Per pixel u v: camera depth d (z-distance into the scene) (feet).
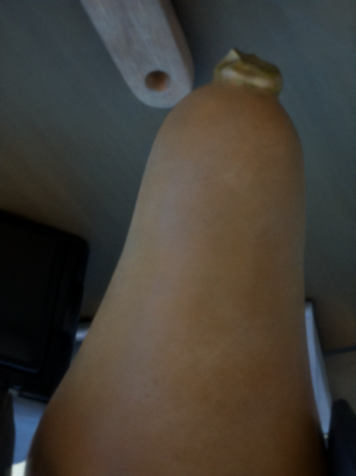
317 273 0.942
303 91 0.726
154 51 0.664
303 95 0.730
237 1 0.655
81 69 0.724
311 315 0.975
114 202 0.867
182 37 0.668
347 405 0.533
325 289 0.966
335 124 0.755
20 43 0.704
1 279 0.836
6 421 0.531
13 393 0.781
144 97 0.707
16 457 0.843
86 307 1.033
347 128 0.758
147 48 0.662
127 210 0.876
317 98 0.732
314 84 0.719
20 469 1.476
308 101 0.735
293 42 0.684
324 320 1.019
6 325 0.809
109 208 0.875
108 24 0.644
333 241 0.893
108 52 0.706
